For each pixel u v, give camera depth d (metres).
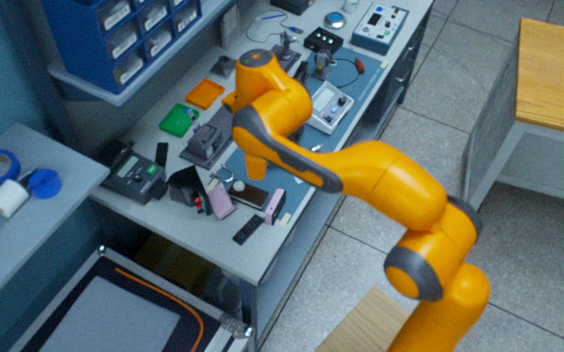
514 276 2.501
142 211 1.583
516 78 2.041
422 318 1.029
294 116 0.990
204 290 2.051
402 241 0.916
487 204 2.754
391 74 2.509
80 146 1.547
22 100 1.351
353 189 0.915
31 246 1.139
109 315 1.617
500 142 2.068
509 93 2.170
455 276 0.920
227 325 1.622
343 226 2.636
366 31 2.062
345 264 2.505
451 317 0.948
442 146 2.991
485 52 3.520
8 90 1.296
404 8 2.268
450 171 2.881
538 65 2.065
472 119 3.131
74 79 1.291
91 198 1.703
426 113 3.149
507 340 2.307
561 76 2.031
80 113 1.521
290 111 0.983
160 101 1.871
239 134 0.963
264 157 0.975
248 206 1.608
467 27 3.682
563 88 1.989
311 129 1.815
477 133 2.646
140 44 1.280
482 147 2.424
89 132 1.593
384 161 0.889
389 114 3.133
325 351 1.476
